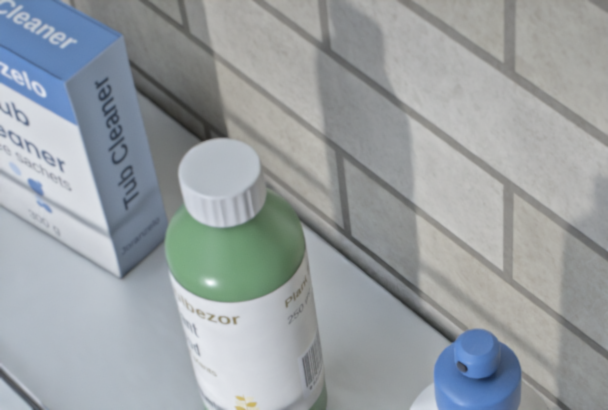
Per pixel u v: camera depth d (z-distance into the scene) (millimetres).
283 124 834
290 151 847
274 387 755
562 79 630
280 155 859
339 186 830
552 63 628
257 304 705
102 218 824
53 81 751
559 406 799
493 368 603
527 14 621
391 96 735
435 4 663
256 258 693
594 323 725
